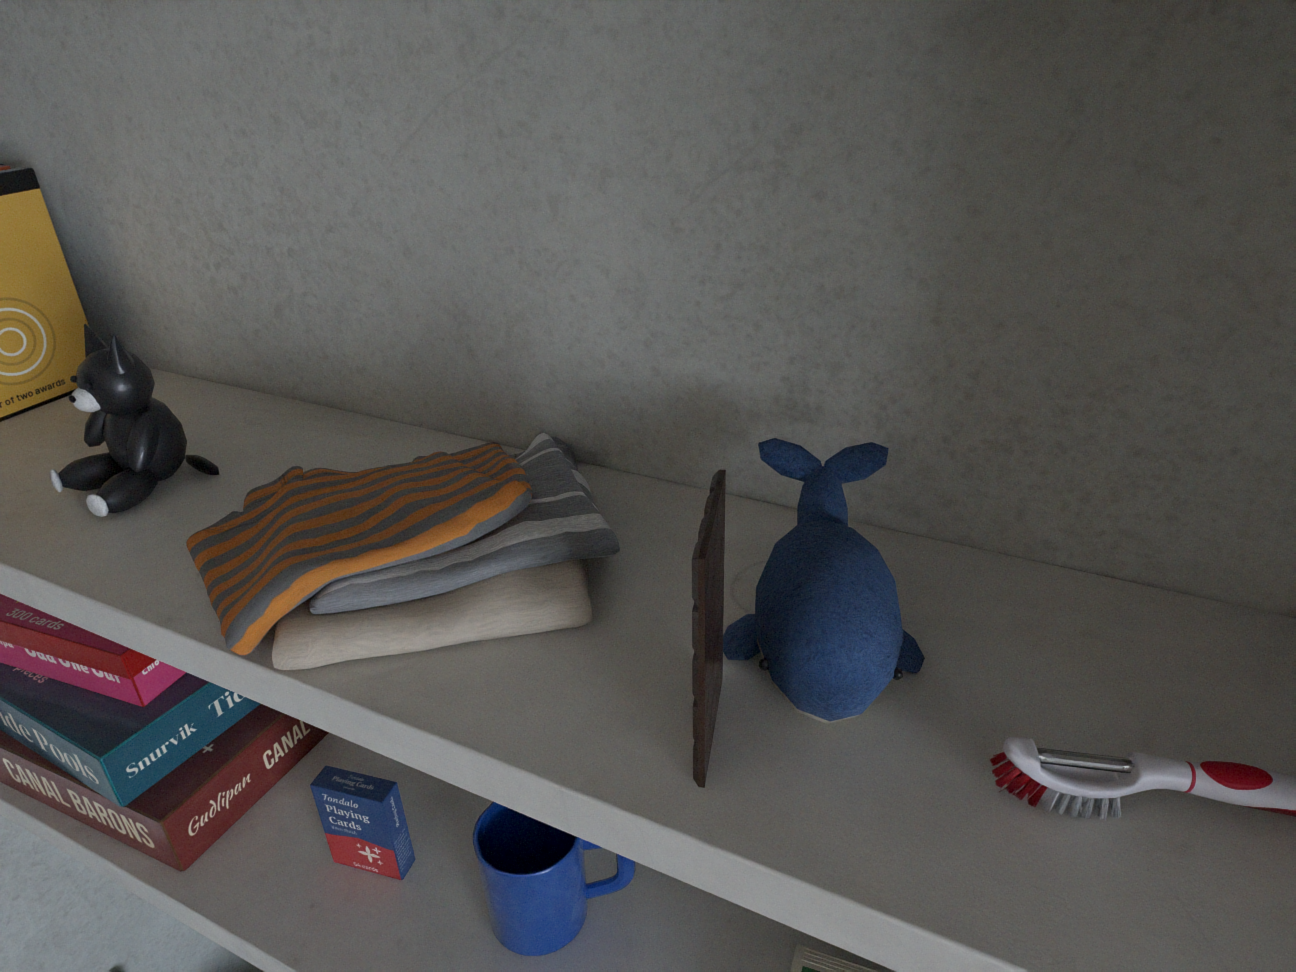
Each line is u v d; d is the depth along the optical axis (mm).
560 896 628
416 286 651
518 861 700
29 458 687
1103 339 454
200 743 761
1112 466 481
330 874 722
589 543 493
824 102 464
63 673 754
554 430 654
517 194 576
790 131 478
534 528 497
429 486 544
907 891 336
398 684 447
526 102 543
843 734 408
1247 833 354
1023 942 317
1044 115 421
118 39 676
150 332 828
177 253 759
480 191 588
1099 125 413
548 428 655
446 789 796
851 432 543
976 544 539
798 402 551
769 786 383
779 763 394
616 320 585
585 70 516
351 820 693
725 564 531
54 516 607
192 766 746
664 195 529
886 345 508
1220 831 356
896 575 516
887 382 518
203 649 481
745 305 537
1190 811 364
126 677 711
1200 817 362
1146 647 454
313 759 832
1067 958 312
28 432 729
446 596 476
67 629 730
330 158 634
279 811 780
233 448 691
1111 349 454
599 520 510
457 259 622
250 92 640
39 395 773
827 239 496
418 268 643
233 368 796
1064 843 353
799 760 395
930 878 341
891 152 460
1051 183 433
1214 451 454
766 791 380
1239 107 386
